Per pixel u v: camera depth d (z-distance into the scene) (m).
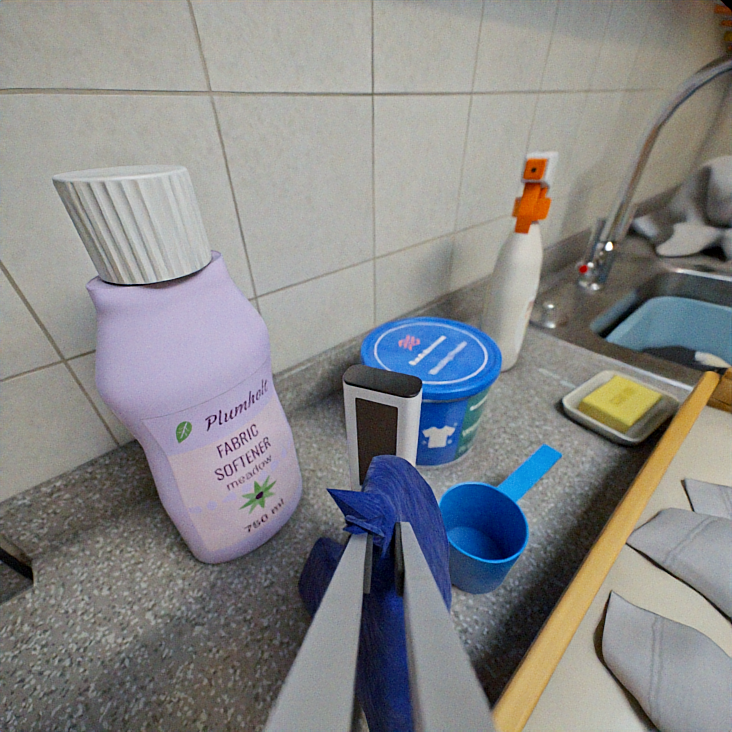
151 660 0.232
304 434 0.390
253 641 0.238
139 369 0.173
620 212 0.597
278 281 0.337
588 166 0.662
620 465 0.342
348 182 0.340
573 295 0.648
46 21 0.184
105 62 0.204
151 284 0.163
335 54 0.283
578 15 0.457
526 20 0.402
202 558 0.270
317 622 0.072
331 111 0.300
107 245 0.149
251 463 0.241
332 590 0.084
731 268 0.726
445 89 0.369
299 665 0.062
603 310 0.596
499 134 0.456
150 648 0.237
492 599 0.252
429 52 0.338
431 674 0.061
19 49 0.182
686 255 0.798
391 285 0.445
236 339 0.199
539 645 0.181
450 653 0.066
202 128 0.246
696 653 0.191
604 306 0.608
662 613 0.219
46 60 0.190
